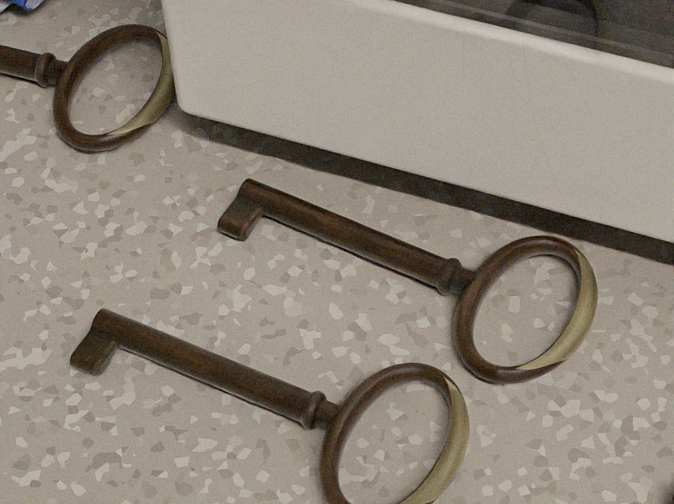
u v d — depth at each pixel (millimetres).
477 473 310
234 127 361
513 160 317
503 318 330
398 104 316
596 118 300
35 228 347
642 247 340
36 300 336
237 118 338
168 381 324
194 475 312
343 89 319
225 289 336
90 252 343
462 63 301
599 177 312
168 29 324
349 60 311
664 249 339
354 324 331
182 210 349
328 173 353
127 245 344
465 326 322
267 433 317
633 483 308
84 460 314
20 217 349
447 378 315
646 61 286
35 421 320
